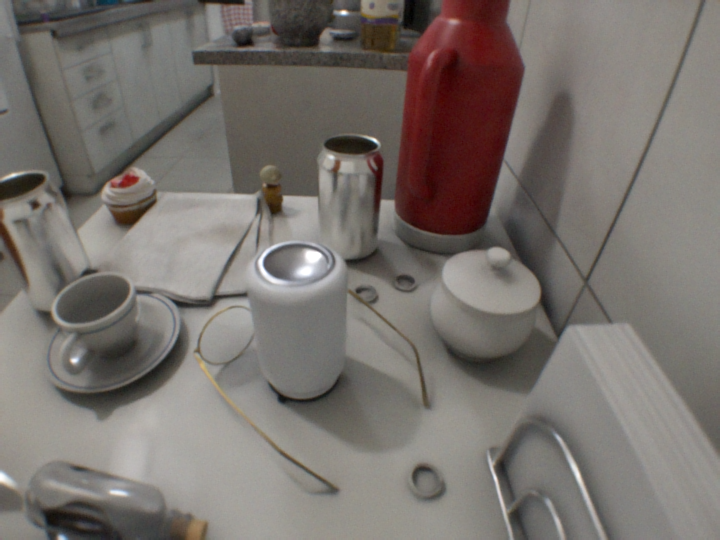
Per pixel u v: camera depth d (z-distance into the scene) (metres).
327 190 0.378
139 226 0.443
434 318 0.319
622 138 0.282
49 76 1.644
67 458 0.241
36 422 0.259
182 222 0.463
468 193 0.403
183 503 0.228
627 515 0.137
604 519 0.150
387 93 0.805
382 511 0.233
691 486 0.123
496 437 0.276
